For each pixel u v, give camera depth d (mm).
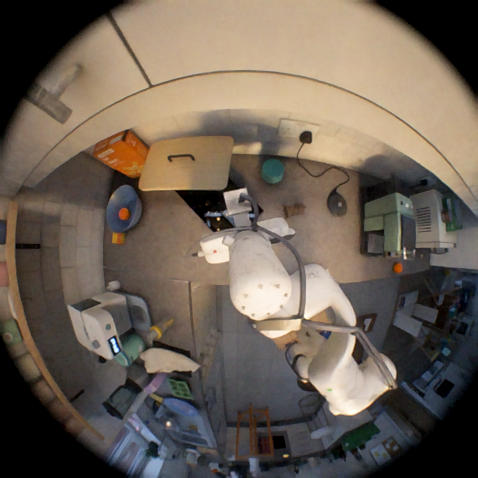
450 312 706
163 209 596
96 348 246
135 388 390
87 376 240
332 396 122
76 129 60
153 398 540
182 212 596
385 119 69
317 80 60
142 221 593
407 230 353
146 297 579
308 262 592
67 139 63
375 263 594
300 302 166
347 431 539
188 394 538
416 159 95
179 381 520
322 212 601
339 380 125
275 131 450
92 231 506
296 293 177
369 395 101
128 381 404
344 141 428
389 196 411
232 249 218
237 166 606
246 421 1369
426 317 1120
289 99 83
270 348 1455
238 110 354
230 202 238
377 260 595
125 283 580
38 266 180
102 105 52
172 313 578
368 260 595
